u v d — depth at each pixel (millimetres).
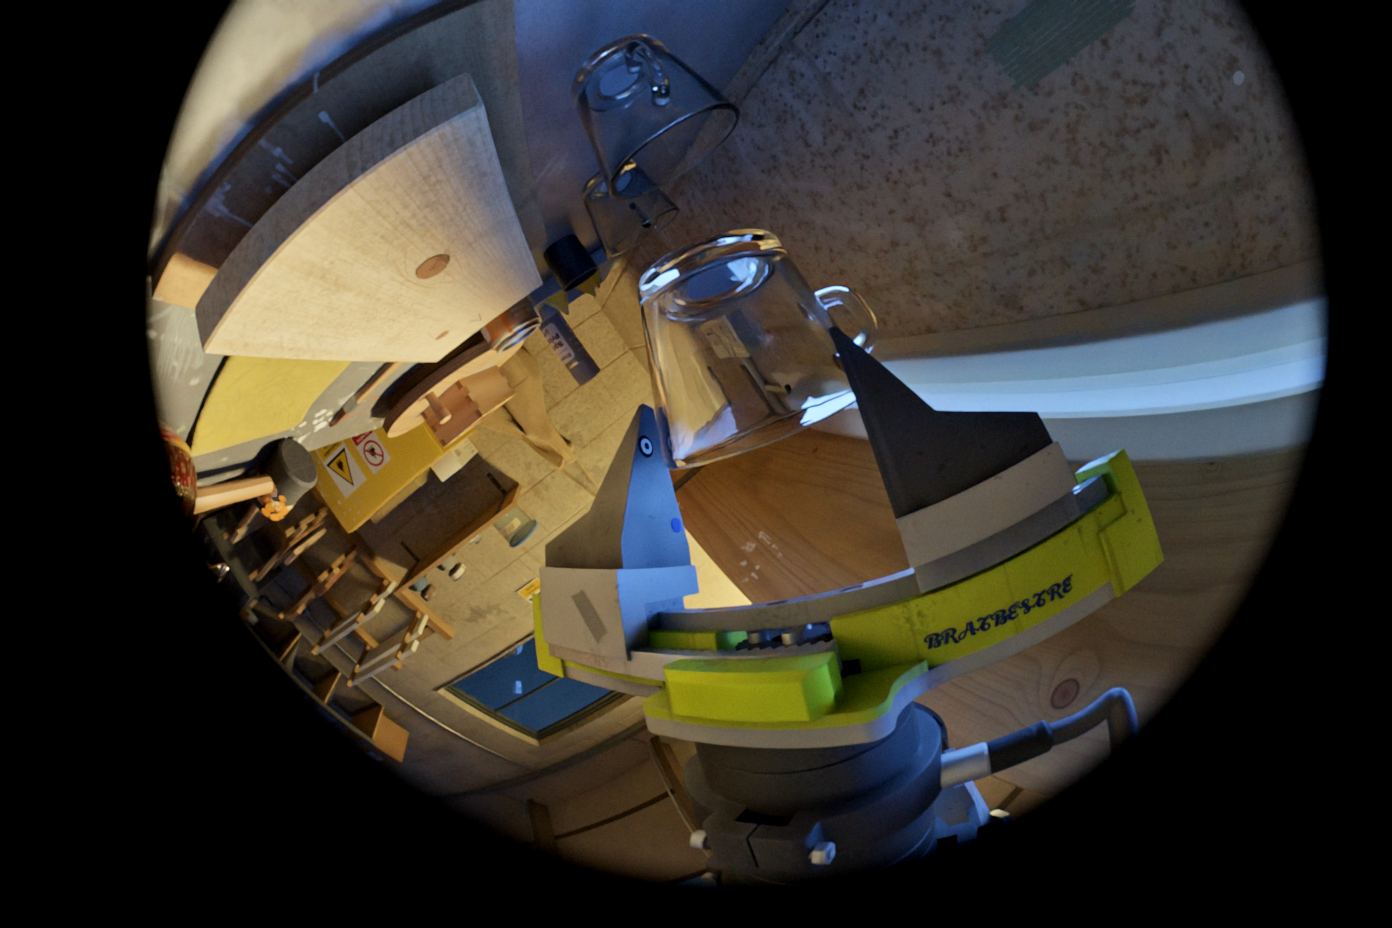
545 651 68
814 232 335
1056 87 115
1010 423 56
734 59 247
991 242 205
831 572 246
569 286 442
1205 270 77
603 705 1034
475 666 777
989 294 227
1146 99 73
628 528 85
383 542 786
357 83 53
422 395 354
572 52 138
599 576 72
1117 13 58
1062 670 57
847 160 259
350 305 93
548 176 246
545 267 461
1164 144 76
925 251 253
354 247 74
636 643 60
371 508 581
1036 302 196
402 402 339
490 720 642
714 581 1497
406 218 90
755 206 376
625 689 56
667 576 86
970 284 236
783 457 466
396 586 712
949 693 92
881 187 251
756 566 300
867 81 204
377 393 310
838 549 268
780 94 263
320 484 484
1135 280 125
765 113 287
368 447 632
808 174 297
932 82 172
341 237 65
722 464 544
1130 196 109
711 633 62
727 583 1525
